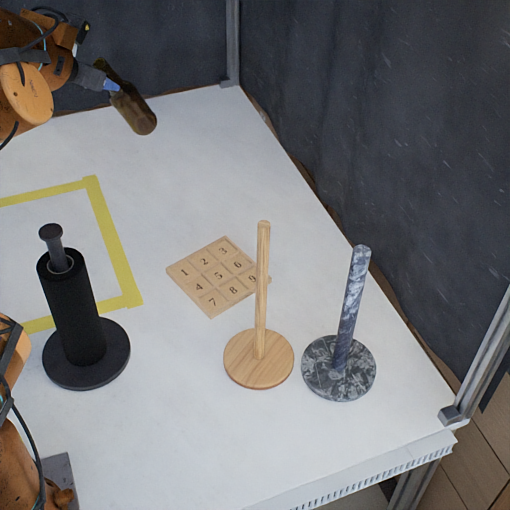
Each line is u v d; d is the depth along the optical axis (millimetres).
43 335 1345
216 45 1907
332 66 1409
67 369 1270
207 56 1923
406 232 1320
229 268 1455
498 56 918
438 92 1089
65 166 1717
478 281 1122
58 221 1575
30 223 1569
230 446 1184
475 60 968
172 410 1232
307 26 1465
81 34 1086
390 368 1305
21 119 921
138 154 1757
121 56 1833
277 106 1776
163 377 1281
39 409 1229
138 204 1622
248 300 1418
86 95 1865
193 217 1593
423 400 1257
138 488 1128
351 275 1073
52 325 1362
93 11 1710
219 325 1371
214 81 1991
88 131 1823
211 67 1953
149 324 1369
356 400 1254
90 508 1103
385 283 1665
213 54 1924
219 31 1879
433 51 1067
